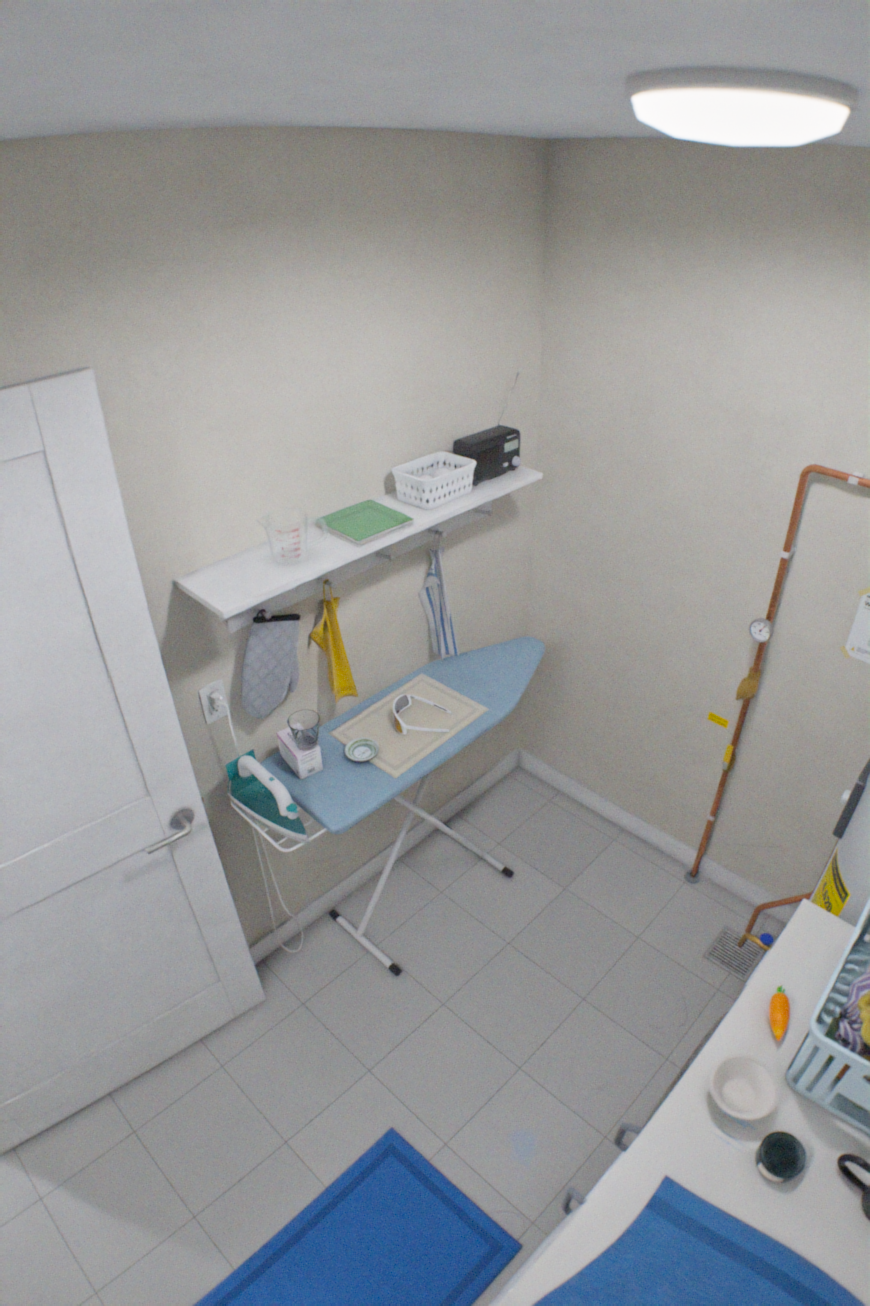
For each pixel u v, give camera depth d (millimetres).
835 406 1723
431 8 500
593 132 1673
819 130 759
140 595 1446
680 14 490
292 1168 1865
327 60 705
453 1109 2015
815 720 2131
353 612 2147
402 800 2251
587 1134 1935
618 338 2083
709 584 2218
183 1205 1761
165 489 1560
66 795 1528
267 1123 1975
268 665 1901
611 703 2728
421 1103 2033
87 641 1417
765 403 1854
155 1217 1727
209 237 1393
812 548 1927
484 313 2047
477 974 2407
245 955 2151
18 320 1199
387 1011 2296
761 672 2207
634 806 2863
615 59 701
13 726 1382
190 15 472
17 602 1289
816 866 2331
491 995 2339
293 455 1774
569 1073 2099
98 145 1162
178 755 1677
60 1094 1883
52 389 1166
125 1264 1613
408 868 2802
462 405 2135
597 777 2951
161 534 1597
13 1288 1524
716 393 1942
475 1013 2285
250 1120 1981
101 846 1637
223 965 2104
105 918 1742
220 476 1649
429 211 1759
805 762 2213
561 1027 2231
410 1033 2229
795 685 2136
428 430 2076
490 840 2913
